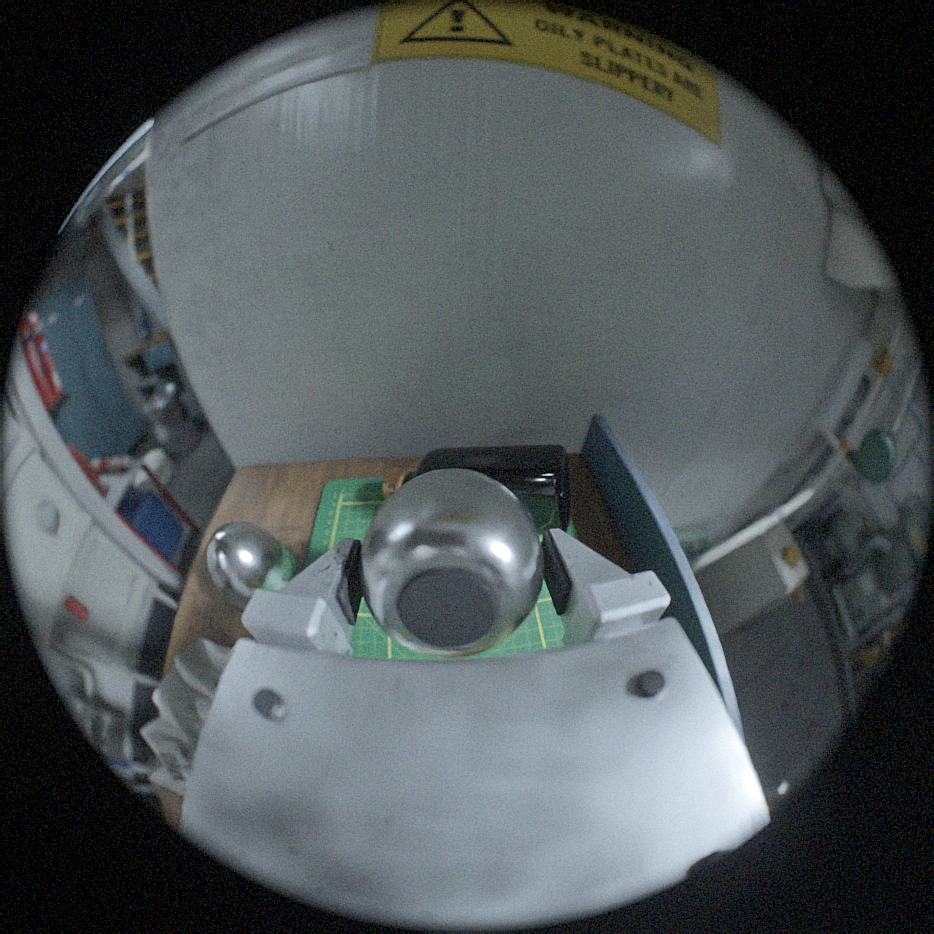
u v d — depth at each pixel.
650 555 0.181
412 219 0.174
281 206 0.142
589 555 0.077
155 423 1.188
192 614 0.146
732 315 0.225
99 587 0.324
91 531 0.336
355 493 0.250
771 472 0.483
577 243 0.192
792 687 0.440
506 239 0.192
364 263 0.195
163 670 0.528
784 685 0.474
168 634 0.657
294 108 0.072
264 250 0.166
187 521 0.998
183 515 0.973
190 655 0.107
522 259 0.204
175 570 0.849
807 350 0.237
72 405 0.652
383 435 0.327
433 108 0.101
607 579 0.067
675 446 0.379
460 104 0.099
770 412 0.338
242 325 0.209
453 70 0.071
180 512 0.953
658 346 0.264
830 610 0.555
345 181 0.140
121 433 1.264
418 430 0.326
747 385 0.298
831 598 0.591
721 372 0.285
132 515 0.674
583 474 0.280
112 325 1.094
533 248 0.197
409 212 0.169
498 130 0.119
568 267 0.209
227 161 0.088
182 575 0.886
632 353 0.271
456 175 0.149
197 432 1.608
